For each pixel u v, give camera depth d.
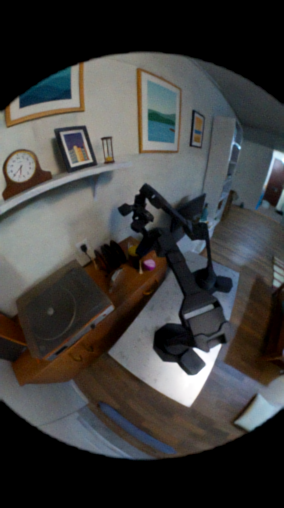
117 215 0.885
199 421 0.521
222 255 1.912
